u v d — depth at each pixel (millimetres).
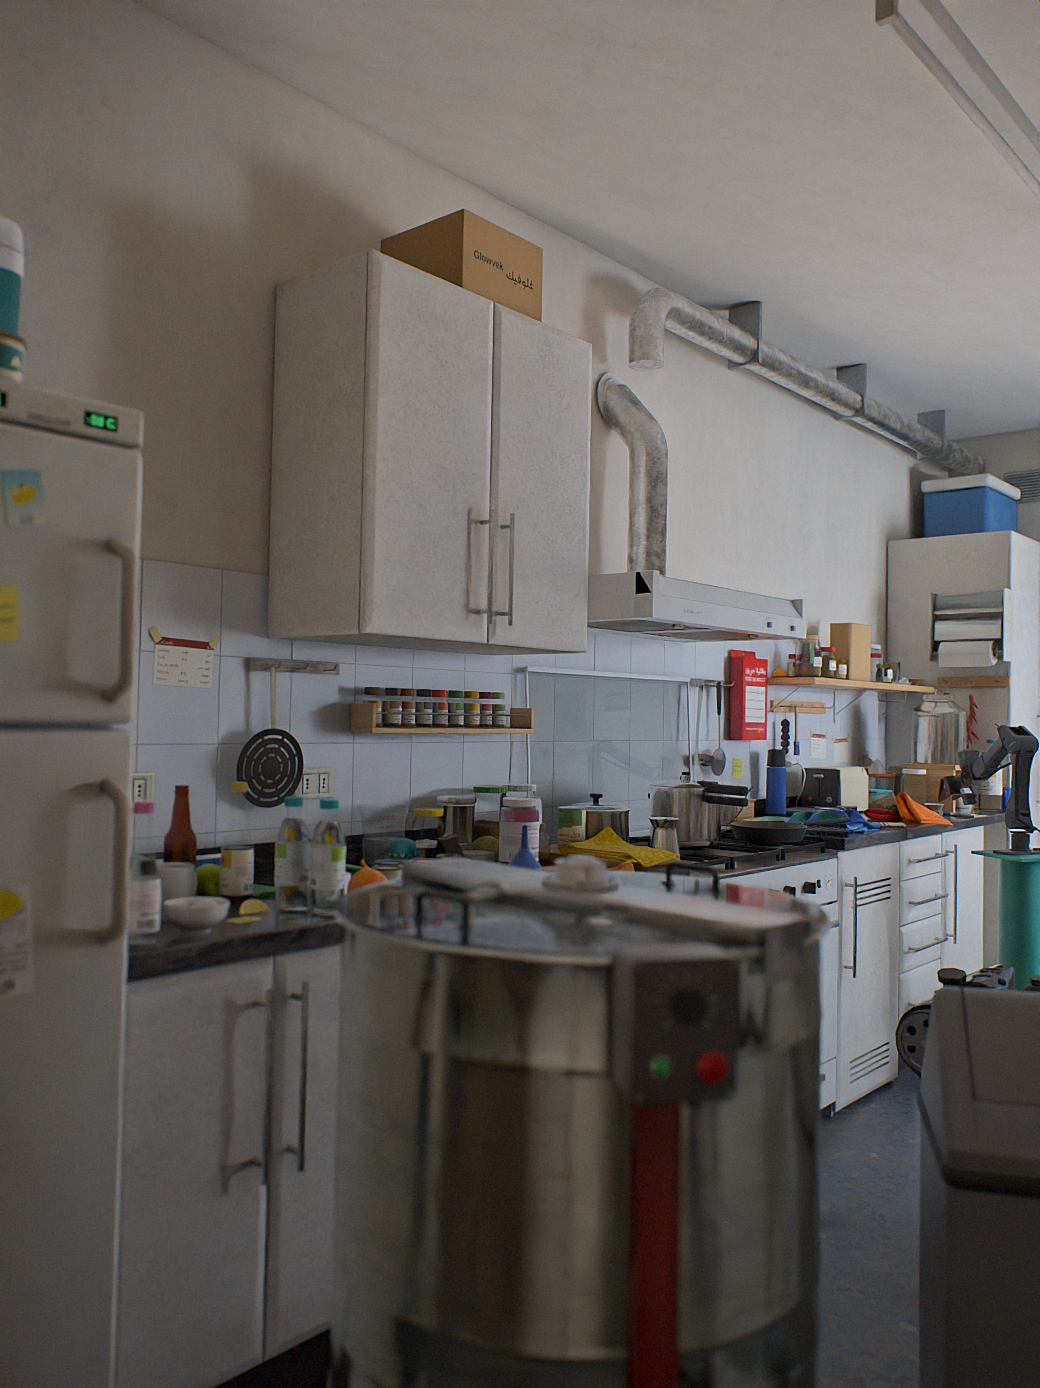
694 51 2571
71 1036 1583
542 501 2905
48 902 1559
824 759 4892
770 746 4528
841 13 2423
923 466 5787
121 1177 1737
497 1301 1191
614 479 3749
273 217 2705
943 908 4330
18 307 1821
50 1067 1559
